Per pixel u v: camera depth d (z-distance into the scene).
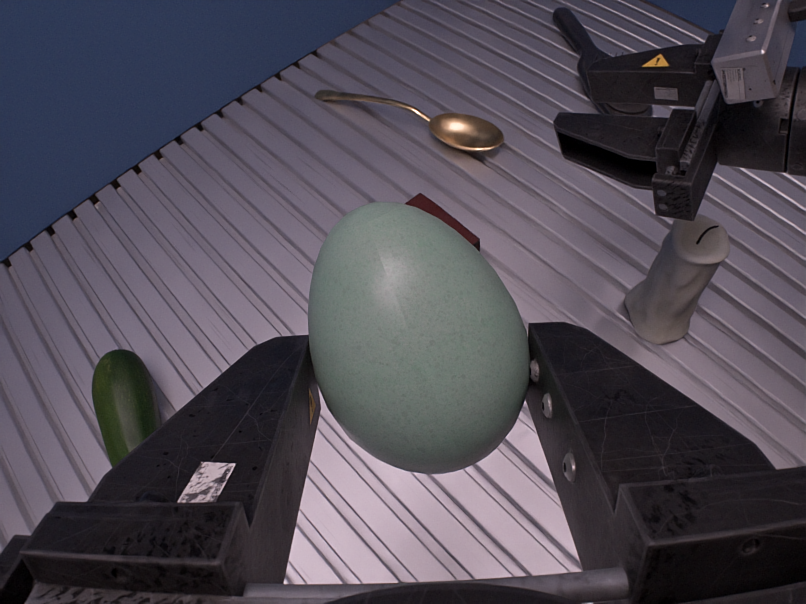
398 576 0.391
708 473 0.084
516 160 0.572
